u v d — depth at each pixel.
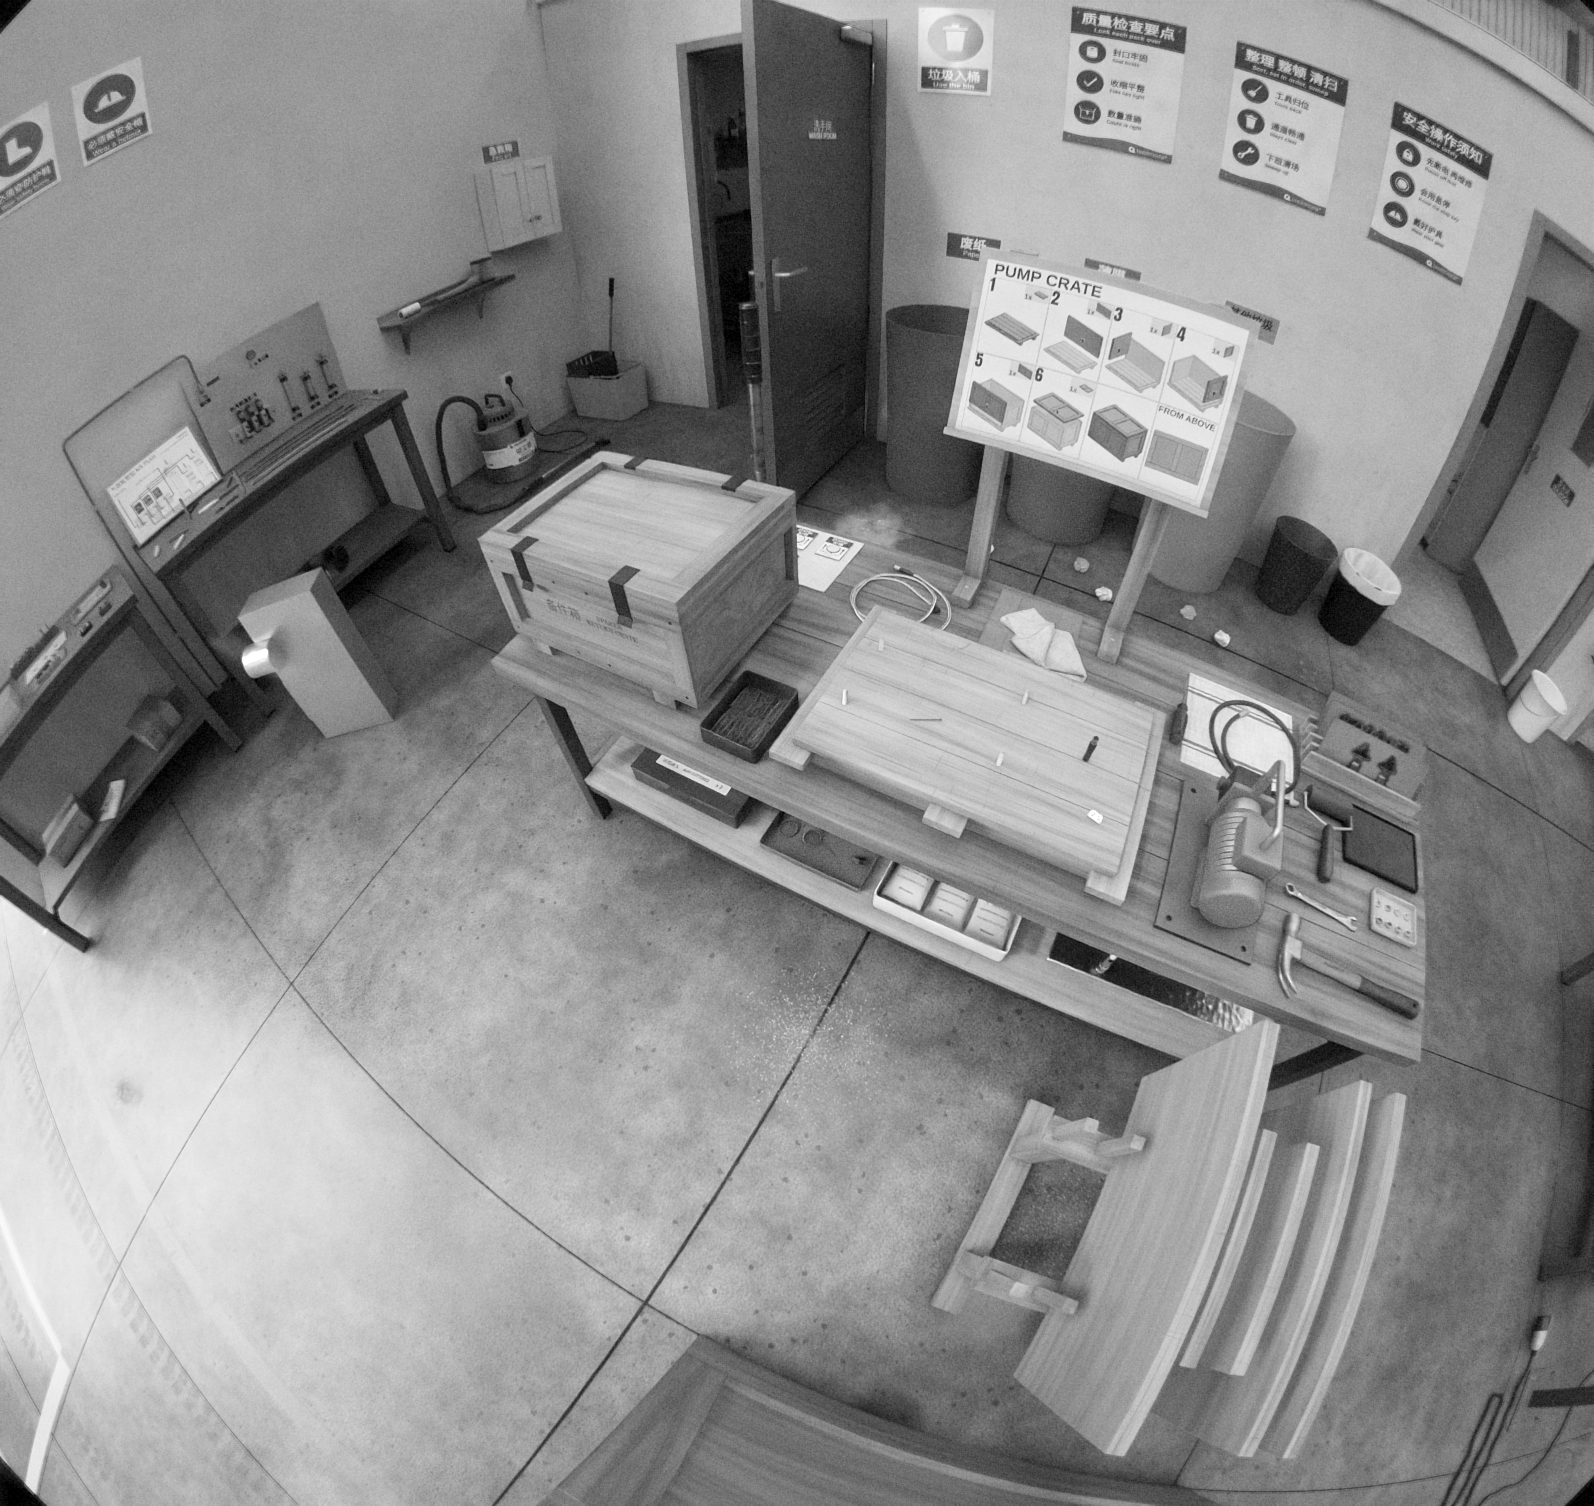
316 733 1.954
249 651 1.527
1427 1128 1.004
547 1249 1.044
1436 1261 0.753
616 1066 1.318
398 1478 0.586
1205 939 0.834
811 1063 1.327
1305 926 0.834
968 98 1.596
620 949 1.498
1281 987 0.776
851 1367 0.898
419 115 1.629
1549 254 1.223
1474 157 0.674
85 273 0.821
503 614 2.293
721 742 1.064
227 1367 0.640
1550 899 1.323
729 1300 0.996
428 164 1.849
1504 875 1.425
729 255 3.488
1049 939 1.285
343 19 0.967
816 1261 1.052
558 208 2.484
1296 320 1.630
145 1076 1.118
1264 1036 0.639
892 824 0.990
